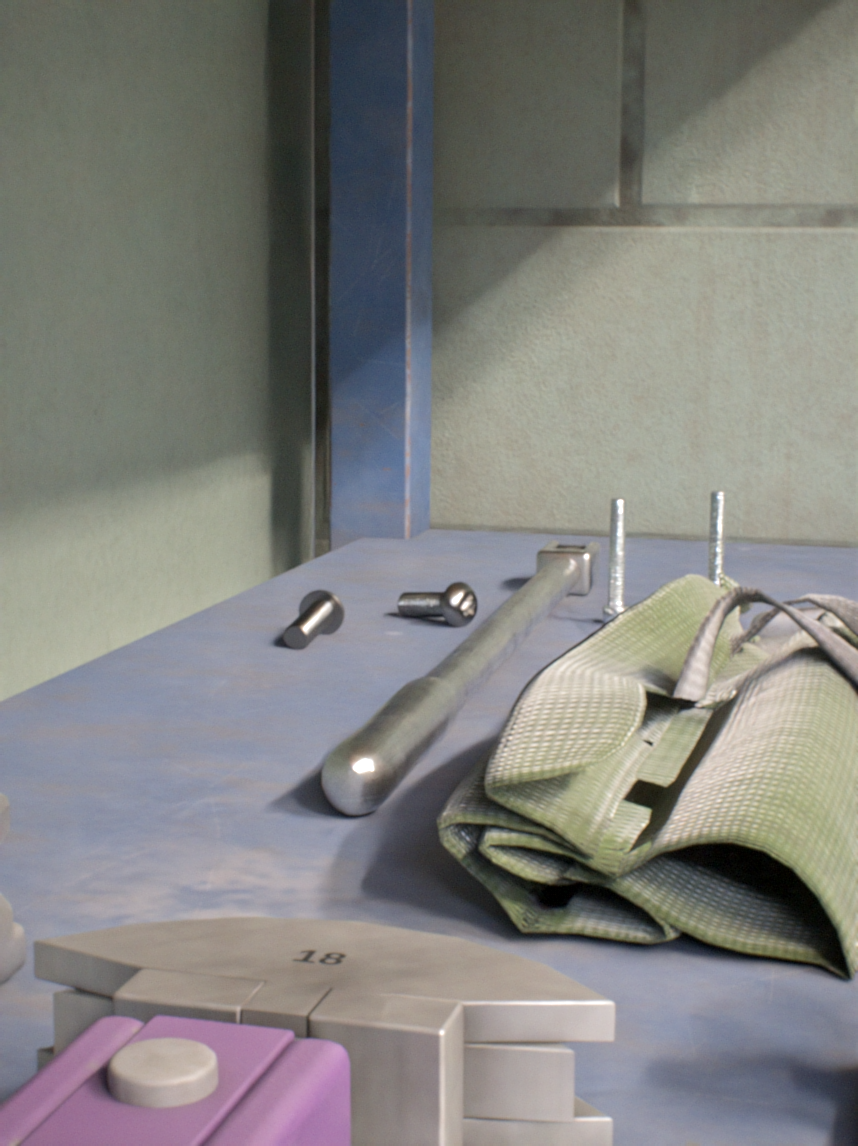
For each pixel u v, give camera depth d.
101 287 0.992
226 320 1.154
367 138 1.168
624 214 1.235
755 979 0.484
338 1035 0.344
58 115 0.938
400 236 1.172
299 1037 0.346
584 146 1.236
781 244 1.213
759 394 1.230
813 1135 0.399
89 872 0.562
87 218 0.973
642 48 1.218
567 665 0.585
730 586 0.715
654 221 1.231
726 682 0.640
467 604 0.927
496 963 0.369
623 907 0.525
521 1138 0.355
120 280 1.013
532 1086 0.352
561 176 1.242
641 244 1.235
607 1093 0.418
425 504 1.230
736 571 1.089
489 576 1.067
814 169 1.202
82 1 0.956
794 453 1.230
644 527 1.261
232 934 0.383
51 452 0.948
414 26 1.157
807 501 1.232
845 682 0.584
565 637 0.903
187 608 1.119
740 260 1.221
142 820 0.613
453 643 0.888
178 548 1.102
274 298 1.229
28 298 0.918
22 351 0.915
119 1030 0.320
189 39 1.082
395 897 0.543
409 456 1.192
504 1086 0.352
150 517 1.063
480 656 0.774
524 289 1.259
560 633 0.912
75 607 0.981
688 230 1.227
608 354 1.251
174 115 1.068
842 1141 0.397
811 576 1.075
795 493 1.233
